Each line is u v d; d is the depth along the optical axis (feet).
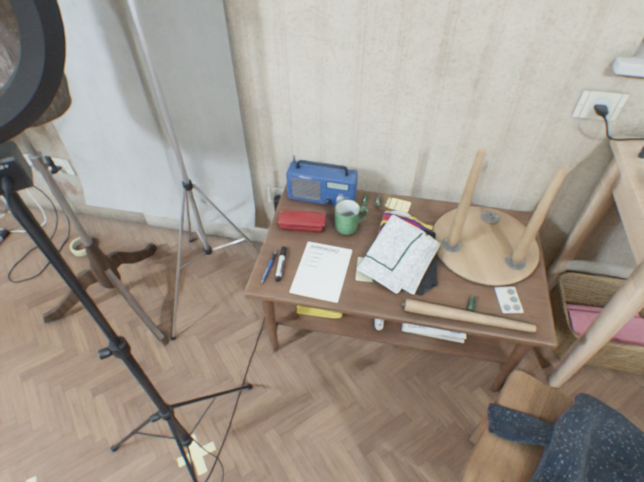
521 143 4.636
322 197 5.114
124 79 4.932
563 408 3.504
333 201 5.120
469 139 4.723
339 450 4.724
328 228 4.959
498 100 4.342
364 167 5.281
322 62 4.413
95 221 6.987
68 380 5.259
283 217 4.901
